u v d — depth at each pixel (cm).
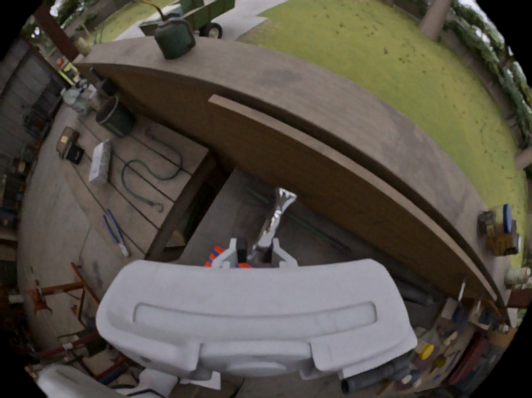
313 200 50.7
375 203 29.8
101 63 39.6
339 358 5.6
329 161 27.5
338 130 26.6
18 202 159.7
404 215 26.2
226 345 5.8
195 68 31.4
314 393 103.1
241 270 11.5
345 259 55.7
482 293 19.4
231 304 8.9
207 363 6.3
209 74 30.6
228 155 73.7
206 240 59.3
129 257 58.8
